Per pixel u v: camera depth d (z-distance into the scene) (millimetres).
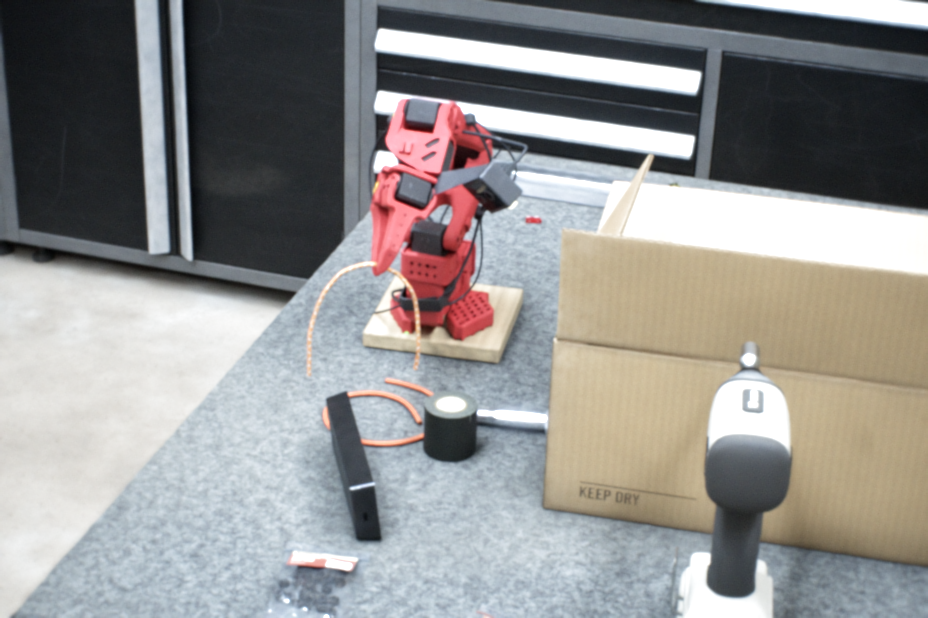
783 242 1661
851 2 2954
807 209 1712
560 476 1545
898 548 1501
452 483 1598
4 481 3021
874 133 3056
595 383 1496
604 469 1532
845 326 1413
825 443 1471
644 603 1445
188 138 3496
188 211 3536
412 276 1758
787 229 1681
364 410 1710
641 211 1708
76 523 2915
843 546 1512
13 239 3739
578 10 3127
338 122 3375
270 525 1528
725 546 1303
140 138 3531
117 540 1500
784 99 3079
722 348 1452
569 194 2196
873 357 1423
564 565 1490
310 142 3413
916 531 1489
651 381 1483
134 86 3482
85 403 3266
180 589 1441
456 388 1755
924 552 1497
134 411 3246
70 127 3572
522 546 1513
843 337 1419
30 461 3081
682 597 1355
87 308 3609
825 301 1404
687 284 1425
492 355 1797
